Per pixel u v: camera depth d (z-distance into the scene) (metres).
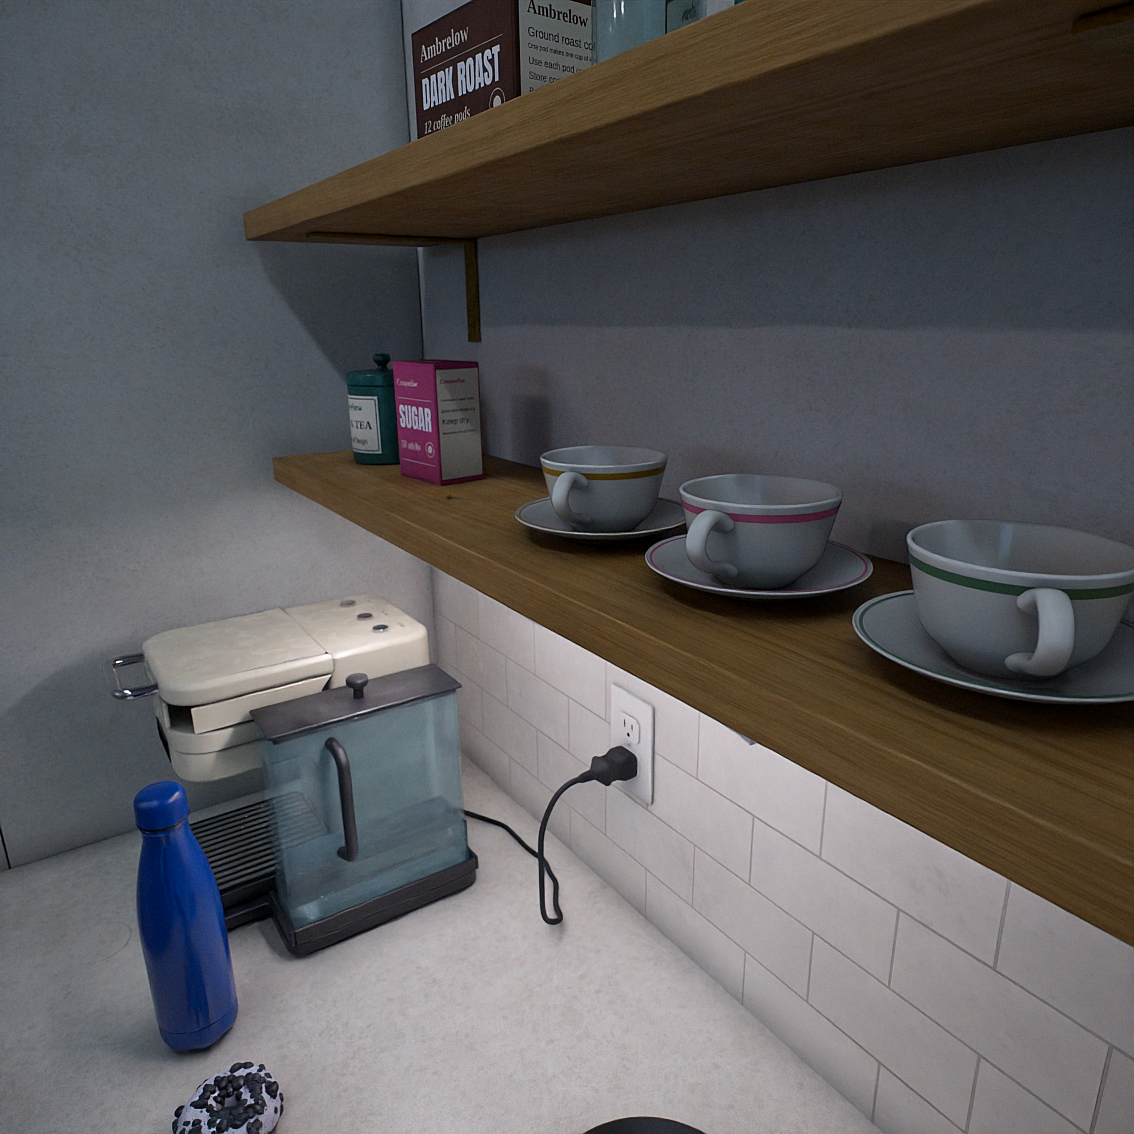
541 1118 0.696
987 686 0.345
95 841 1.073
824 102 0.369
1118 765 0.320
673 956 0.871
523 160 0.498
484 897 0.962
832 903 0.683
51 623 0.986
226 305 1.012
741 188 0.619
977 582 0.355
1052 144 0.458
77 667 1.013
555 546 0.633
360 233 0.915
